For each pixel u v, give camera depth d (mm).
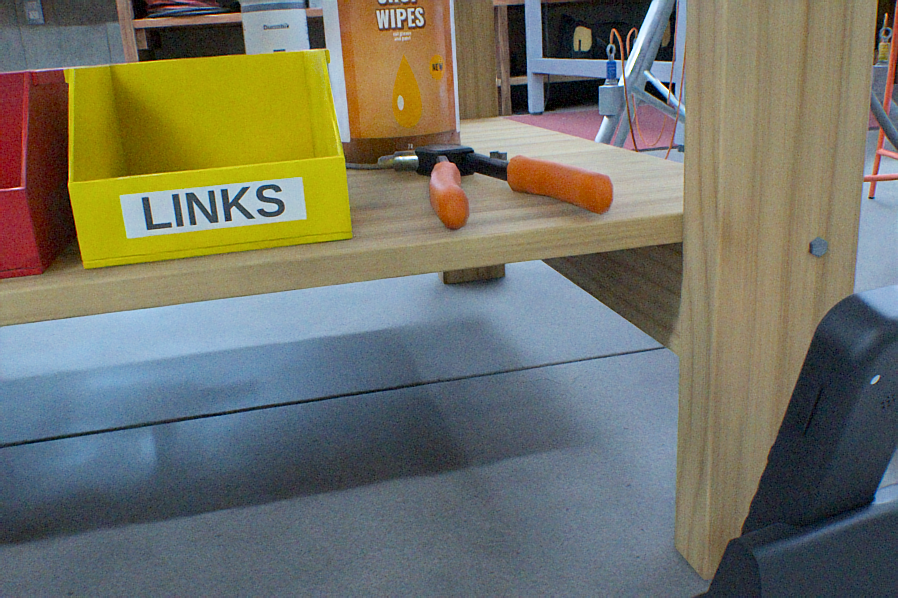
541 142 799
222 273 416
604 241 459
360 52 668
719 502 480
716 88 413
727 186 424
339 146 445
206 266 415
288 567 535
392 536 562
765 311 450
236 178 430
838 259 452
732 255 436
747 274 441
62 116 510
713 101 417
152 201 423
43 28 3553
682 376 488
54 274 420
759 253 439
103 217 420
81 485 656
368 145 691
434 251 438
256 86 597
